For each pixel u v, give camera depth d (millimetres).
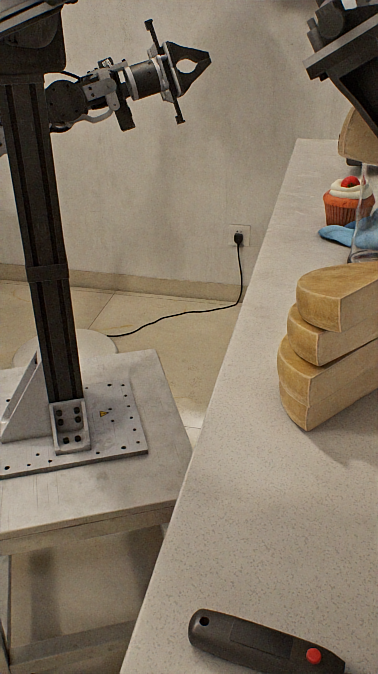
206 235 2401
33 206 853
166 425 1097
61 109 969
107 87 992
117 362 1278
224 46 2035
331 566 390
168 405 1148
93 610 1300
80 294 2594
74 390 1038
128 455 1024
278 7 1941
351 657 338
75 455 1016
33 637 1248
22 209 851
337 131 2092
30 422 1037
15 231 2592
